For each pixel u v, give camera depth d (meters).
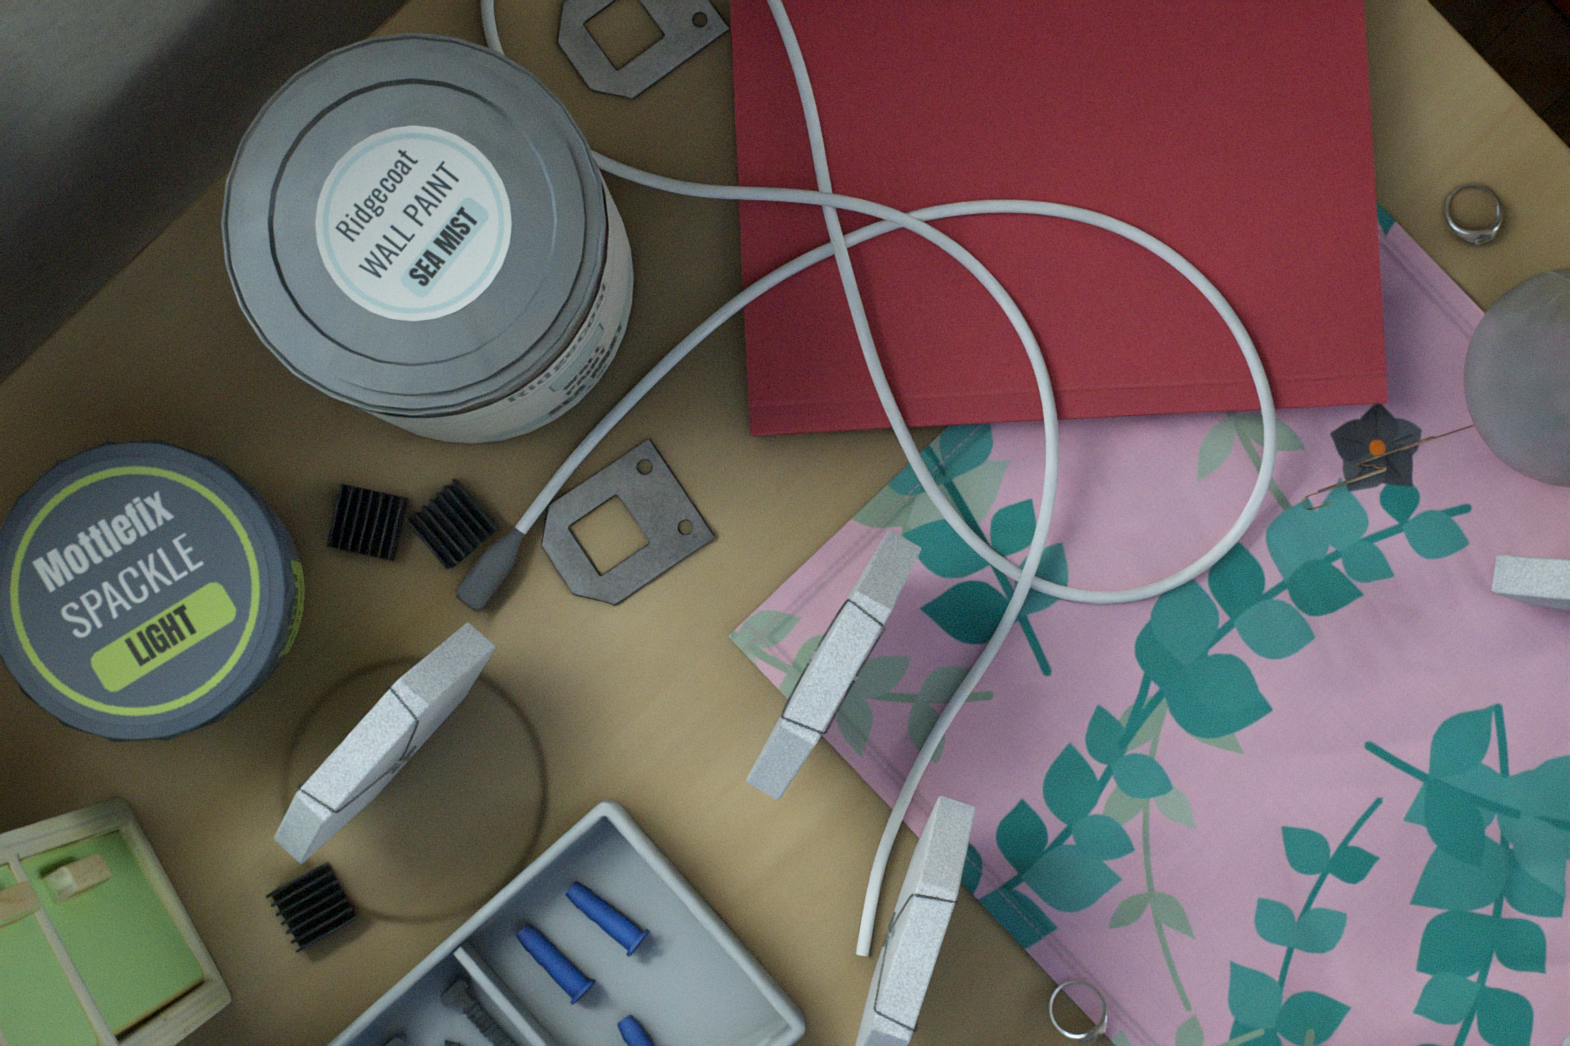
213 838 0.808
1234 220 0.801
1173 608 0.812
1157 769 0.811
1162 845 0.810
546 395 0.748
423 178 0.692
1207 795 0.810
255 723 0.810
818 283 0.800
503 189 0.692
